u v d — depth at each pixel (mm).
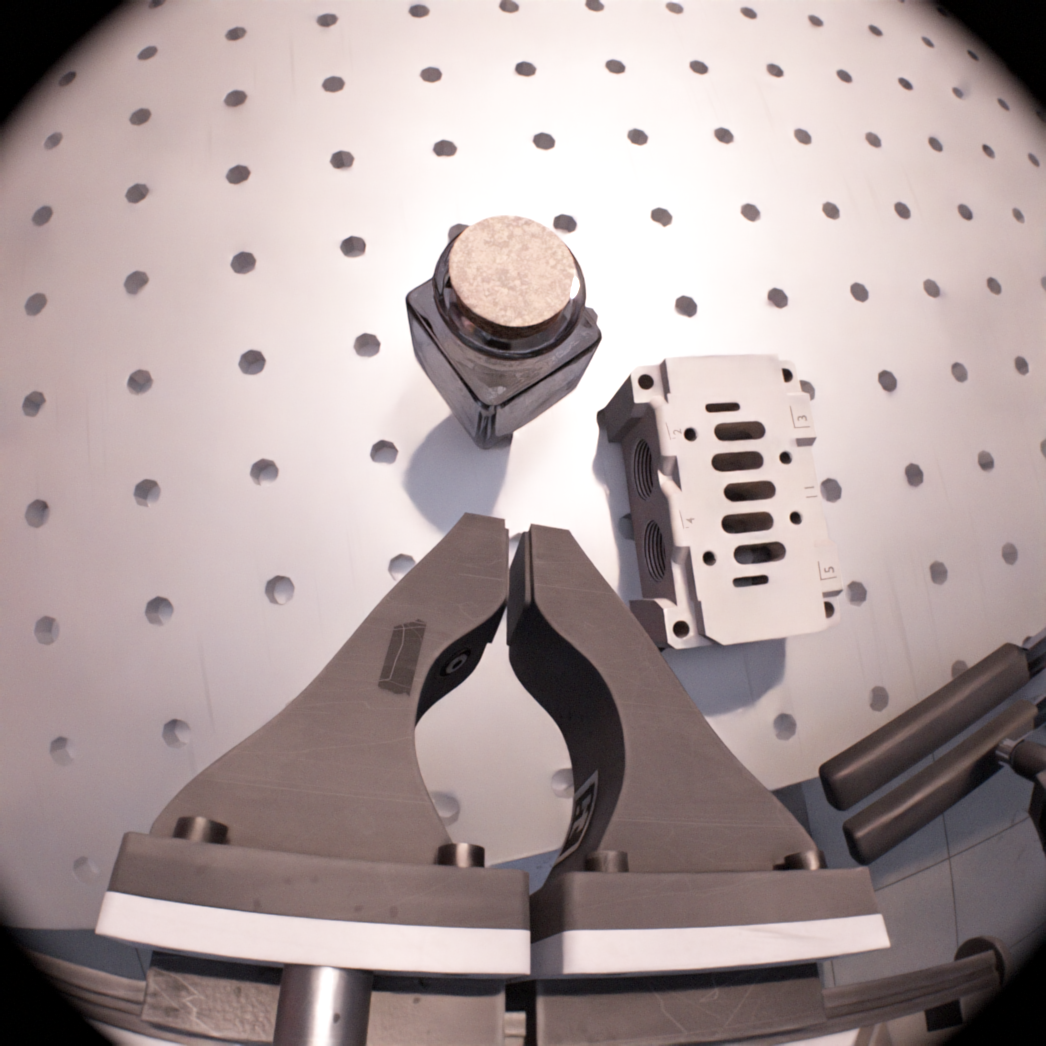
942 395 293
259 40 277
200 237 257
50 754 216
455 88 285
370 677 82
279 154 268
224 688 230
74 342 242
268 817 65
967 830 1034
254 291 256
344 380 255
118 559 232
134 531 234
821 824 1002
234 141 266
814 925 62
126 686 225
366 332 259
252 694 231
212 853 53
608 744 90
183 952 51
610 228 282
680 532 212
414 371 259
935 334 298
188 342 249
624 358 272
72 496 233
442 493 252
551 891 64
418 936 53
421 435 255
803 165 305
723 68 309
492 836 234
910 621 271
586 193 284
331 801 68
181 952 52
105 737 220
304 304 258
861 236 302
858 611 268
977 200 320
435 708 239
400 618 90
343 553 244
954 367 303
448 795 234
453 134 280
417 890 56
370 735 76
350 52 282
